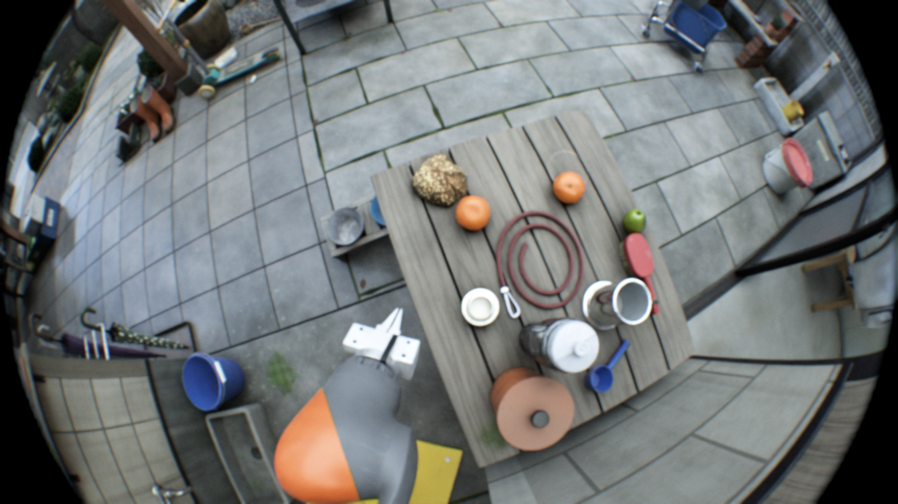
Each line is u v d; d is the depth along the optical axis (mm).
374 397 353
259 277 1296
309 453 266
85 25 1602
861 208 517
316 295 1274
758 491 173
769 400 320
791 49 1236
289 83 1559
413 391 1178
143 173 1469
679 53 1604
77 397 419
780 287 1213
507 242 660
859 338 808
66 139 1715
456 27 1620
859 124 755
